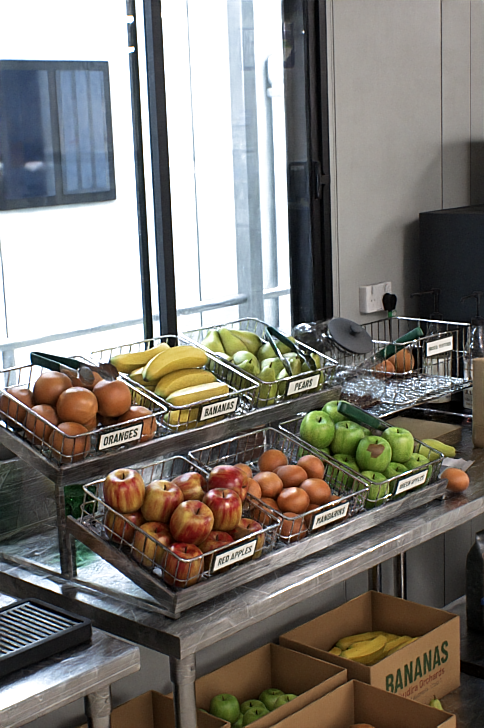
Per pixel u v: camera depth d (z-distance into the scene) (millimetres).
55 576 2218
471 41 3582
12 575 2231
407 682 3004
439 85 3485
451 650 3144
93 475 2203
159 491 2090
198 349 2522
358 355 3132
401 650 2969
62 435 2141
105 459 2209
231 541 2091
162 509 2087
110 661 1862
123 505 2078
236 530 2132
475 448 2955
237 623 2034
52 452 2184
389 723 2829
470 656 3367
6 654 1832
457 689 3177
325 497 2302
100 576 2209
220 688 2935
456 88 3547
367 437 2449
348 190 3225
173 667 2001
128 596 2074
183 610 2041
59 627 1923
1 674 1808
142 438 2287
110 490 2075
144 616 2022
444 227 3287
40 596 2179
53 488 2532
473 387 2946
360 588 3461
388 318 3208
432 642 3071
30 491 2488
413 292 3499
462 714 3044
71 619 1960
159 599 2015
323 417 2465
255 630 3135
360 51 3200
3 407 2259
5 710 1720
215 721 2625
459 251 3267
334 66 3126
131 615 2028
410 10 3344
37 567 2240
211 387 2445
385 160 3332
